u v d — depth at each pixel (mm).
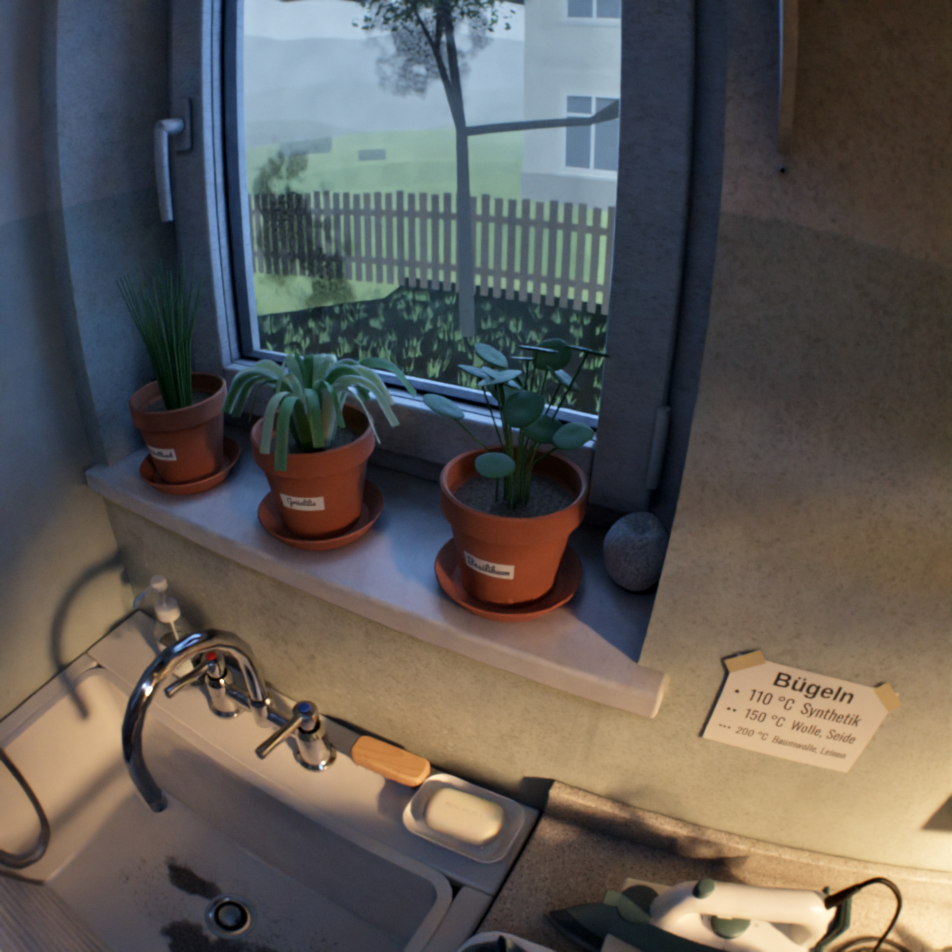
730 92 282
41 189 600
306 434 597
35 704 718
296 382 580
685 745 506
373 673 669
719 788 510
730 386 362
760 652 427
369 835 614
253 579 701
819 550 375
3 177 544
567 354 504
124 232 695
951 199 242
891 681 381
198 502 699
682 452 580
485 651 523
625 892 450
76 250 637
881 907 438
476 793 650
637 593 569
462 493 552
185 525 670
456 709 630
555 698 554
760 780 483
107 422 753
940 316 275
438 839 605
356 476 614
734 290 336
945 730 368
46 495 729
